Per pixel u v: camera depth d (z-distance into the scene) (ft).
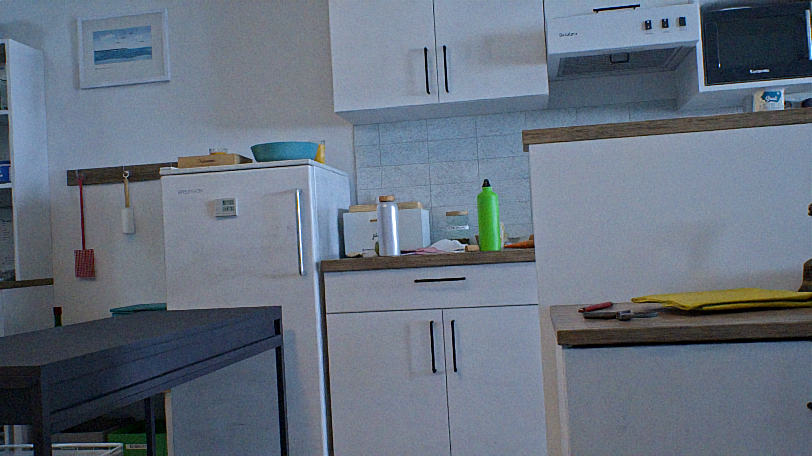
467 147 10.239
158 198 10.964
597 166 4.901
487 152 10.196
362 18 9.407
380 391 8.406
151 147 10.992
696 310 4.117
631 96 9.929
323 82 10.595
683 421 3.511
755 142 4.750
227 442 8.619
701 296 4.122
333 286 8.508
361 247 9.470
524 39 9.086
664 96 9.862
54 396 4.621
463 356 8.266
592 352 3.580
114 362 5.131
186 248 8.730
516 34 9.102
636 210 4.859
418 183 10.339
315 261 8.506
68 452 9.595
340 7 9.454
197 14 10.907
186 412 8.703
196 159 8.983
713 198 4.785
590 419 3.578
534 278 8.156
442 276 8.314
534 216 4.961
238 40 10.803
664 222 4.830
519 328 8.174
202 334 6.408
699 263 4.793
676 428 3.515
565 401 3.654
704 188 4.794
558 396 4.801
